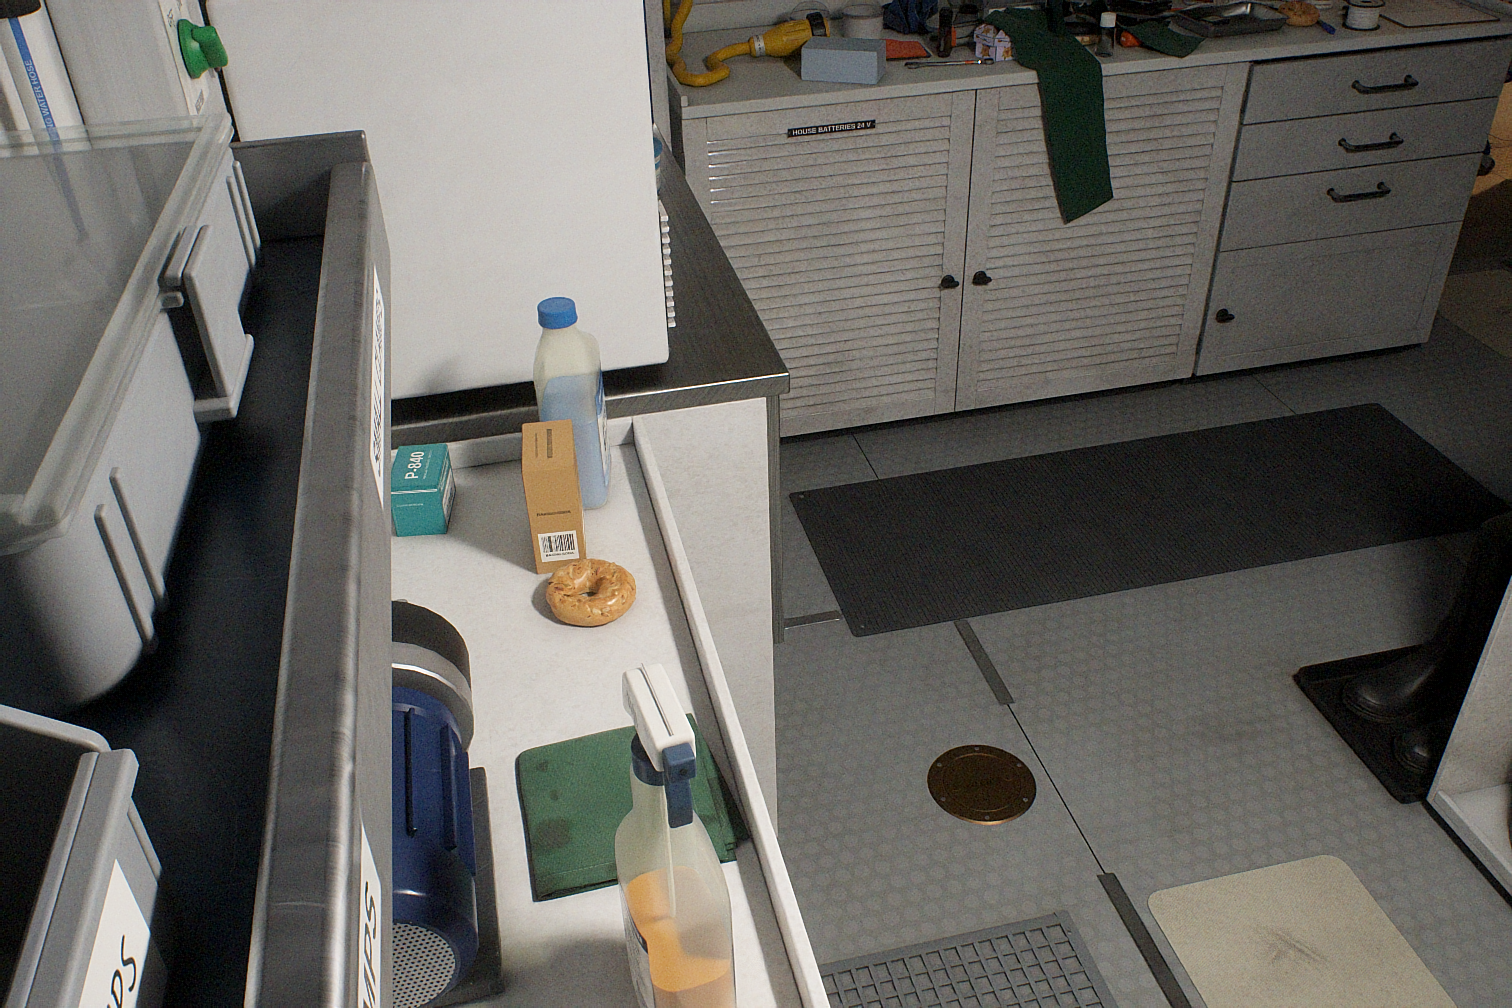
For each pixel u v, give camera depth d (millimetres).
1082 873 2048
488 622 1253
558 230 1430
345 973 158
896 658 2480
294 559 227
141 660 234
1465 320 3545
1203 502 2871
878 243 2825
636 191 1425
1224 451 3036
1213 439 3083
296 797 180
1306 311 3186
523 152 1374
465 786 959
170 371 271
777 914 955
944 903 2009
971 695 2390
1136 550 2732
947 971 1903
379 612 244
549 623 1249
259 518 276
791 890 941
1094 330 3078
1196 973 1891
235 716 226
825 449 3105
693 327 1669
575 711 1147
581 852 1007
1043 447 3082
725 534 1676
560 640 1227
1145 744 2274
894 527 2826
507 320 1475
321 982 155
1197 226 2983
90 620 217
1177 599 2600
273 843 173
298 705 195
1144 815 2142
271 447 300
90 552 215
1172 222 2959
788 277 2821
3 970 179
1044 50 2709
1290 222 3027
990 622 2559
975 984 1884
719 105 2557
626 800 1050
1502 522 2197
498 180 1384
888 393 3041
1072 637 2515
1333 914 1968
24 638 212
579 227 1433
